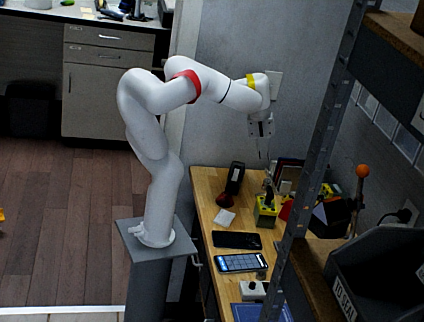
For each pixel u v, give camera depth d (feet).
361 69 2.279
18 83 12.936
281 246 3.037
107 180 11.304
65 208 10.258
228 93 5.095
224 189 6.547
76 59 11.150
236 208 6.238
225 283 5.124
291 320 4.843
